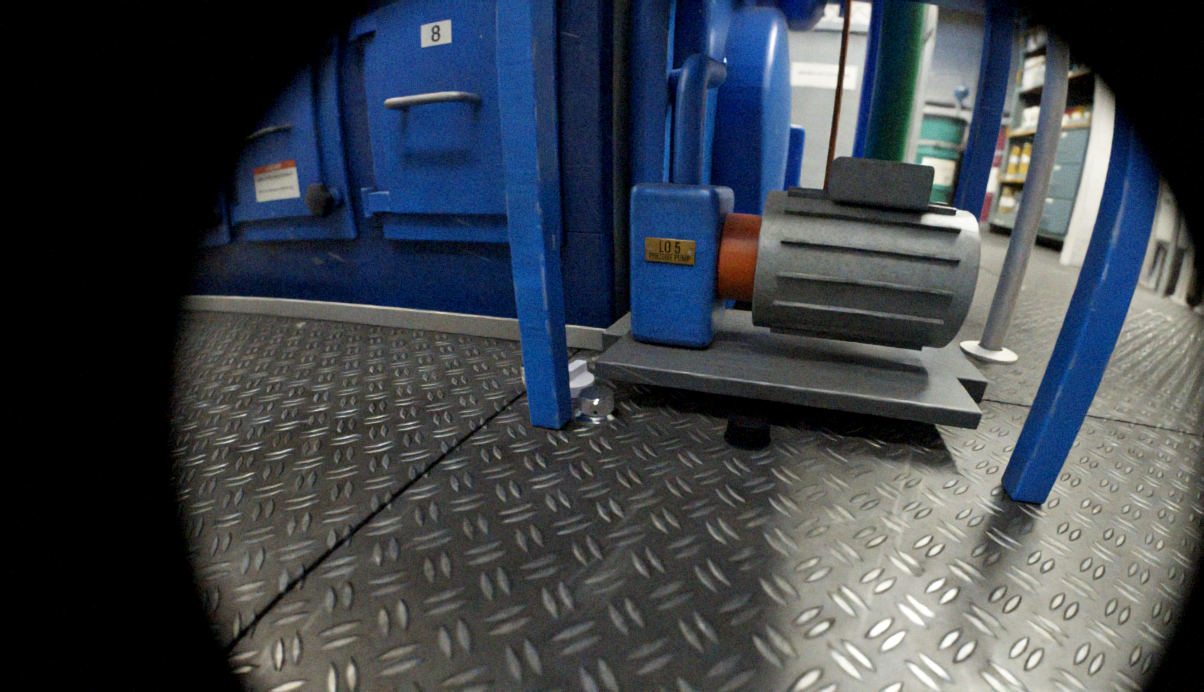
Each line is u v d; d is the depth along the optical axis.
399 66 0.545
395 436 0.398
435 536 0.293
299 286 0.779
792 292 0.430
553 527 0.309
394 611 0.239
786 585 0.275
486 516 0.314
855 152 1.044
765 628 0.248
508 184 0.327
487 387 0.497
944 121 3.715
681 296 0.462
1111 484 0.386
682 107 0.422
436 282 0.716
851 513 0.339
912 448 0.428
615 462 0.382
